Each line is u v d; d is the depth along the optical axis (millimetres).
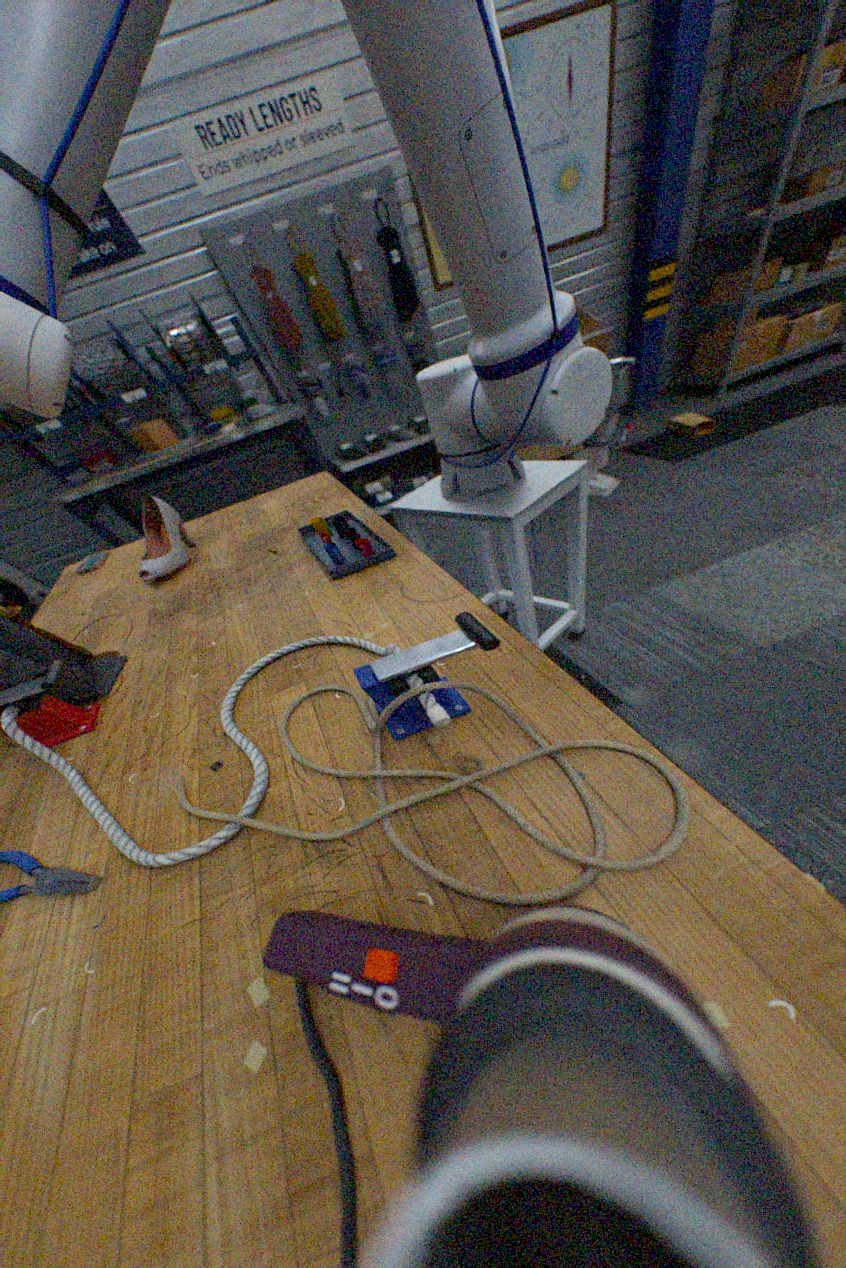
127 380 1828
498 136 403
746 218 2140
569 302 545
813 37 1637
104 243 1687
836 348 2881
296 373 2181
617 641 1451
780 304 2813
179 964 282
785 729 1081
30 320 328
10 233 363
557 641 1526
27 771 480
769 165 2201
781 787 985
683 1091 61
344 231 1790
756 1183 54
